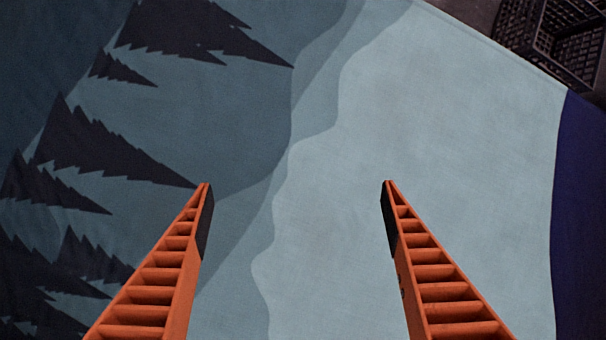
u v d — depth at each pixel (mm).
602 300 697
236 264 541
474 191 621
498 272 636
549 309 665
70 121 489
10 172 472
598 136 683
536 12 1604
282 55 549
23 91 473
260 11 541
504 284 640
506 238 638
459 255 618
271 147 548
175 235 186
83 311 496
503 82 631
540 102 649
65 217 490
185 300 162
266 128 546
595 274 689
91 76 493
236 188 539
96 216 499
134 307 147
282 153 552
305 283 563
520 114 639
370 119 579
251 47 539
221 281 537
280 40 548
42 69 478
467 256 621
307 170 560
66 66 485
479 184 623
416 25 593
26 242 478
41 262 483
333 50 565
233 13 532
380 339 591
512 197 639
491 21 1641
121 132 504
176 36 516
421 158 599
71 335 493
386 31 582
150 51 509
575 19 1522
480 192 624
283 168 553
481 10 1629
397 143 590
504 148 633
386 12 582
